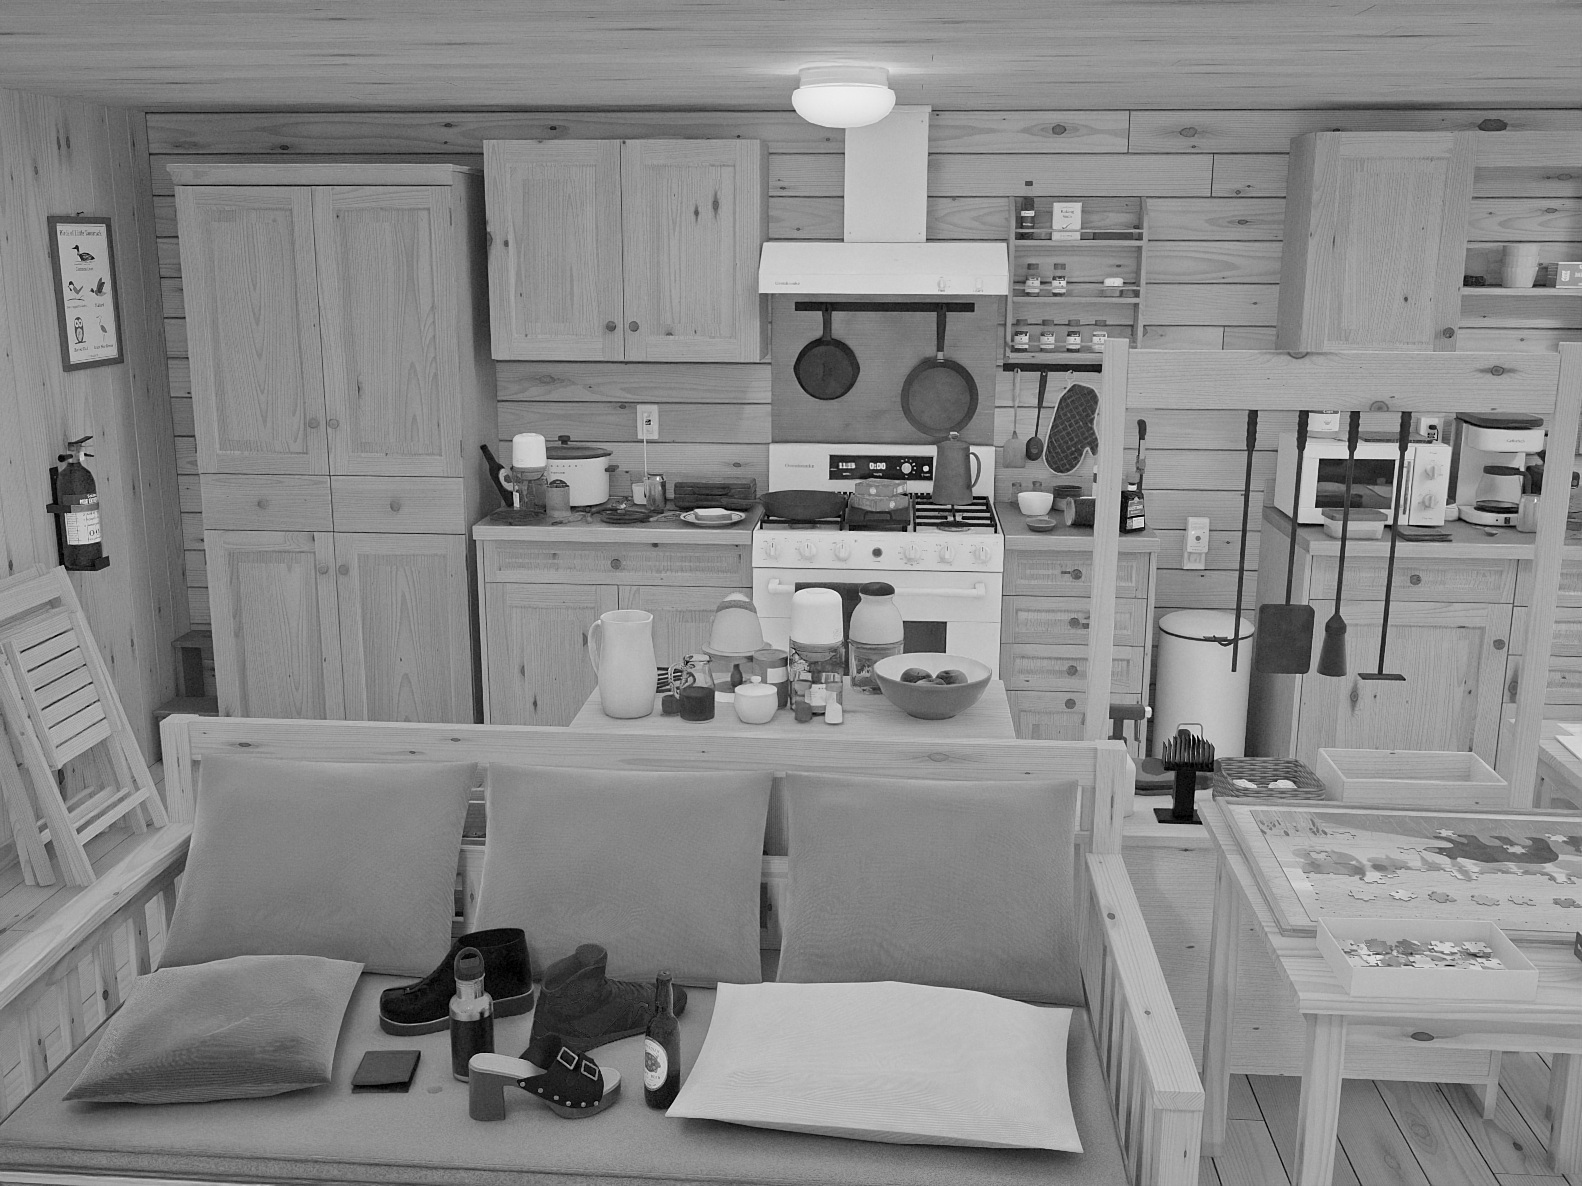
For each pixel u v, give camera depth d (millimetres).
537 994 2733
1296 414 5006
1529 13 2766
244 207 4674
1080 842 3059
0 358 4287
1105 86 4113
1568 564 4476
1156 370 2850
